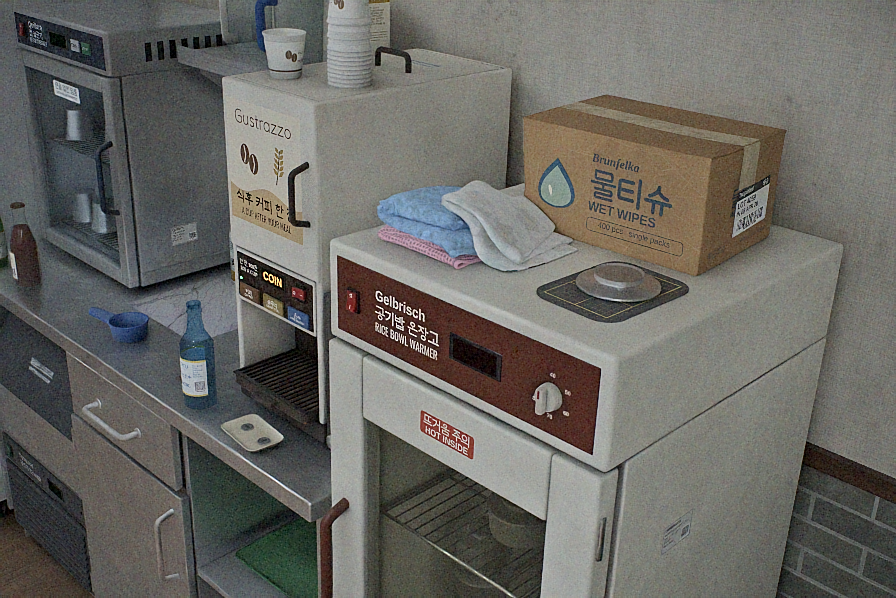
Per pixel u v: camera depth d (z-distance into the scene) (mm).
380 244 1436
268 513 2198
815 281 1460
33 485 2668
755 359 1395
